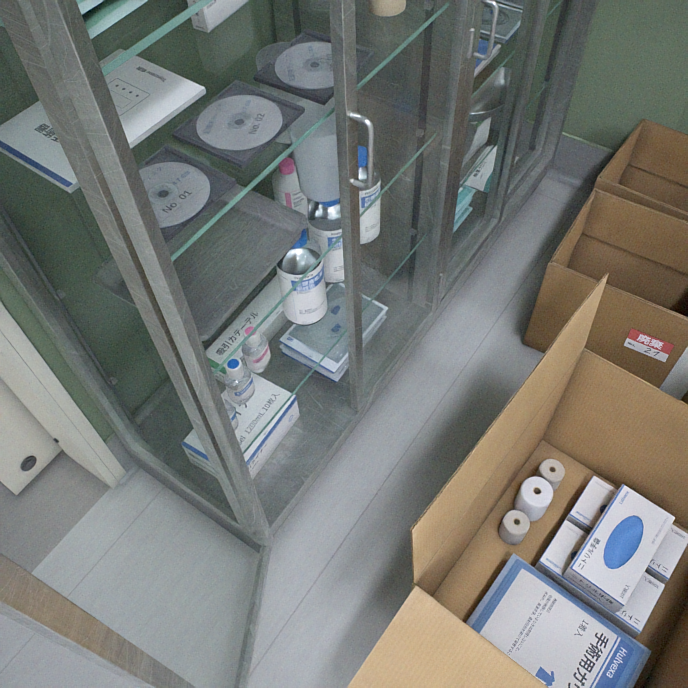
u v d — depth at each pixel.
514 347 1.875
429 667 1.067
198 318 1.079
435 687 1.055
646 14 1.743
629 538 1.425
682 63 1.776
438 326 1.926
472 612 1.478
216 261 1.147
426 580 1.250
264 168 1.604
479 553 1.551
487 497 1.348
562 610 1.382
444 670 1.061
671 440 1.387
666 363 1.625
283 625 1.482
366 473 1.679
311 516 1.621
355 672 1.423
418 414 1.767
